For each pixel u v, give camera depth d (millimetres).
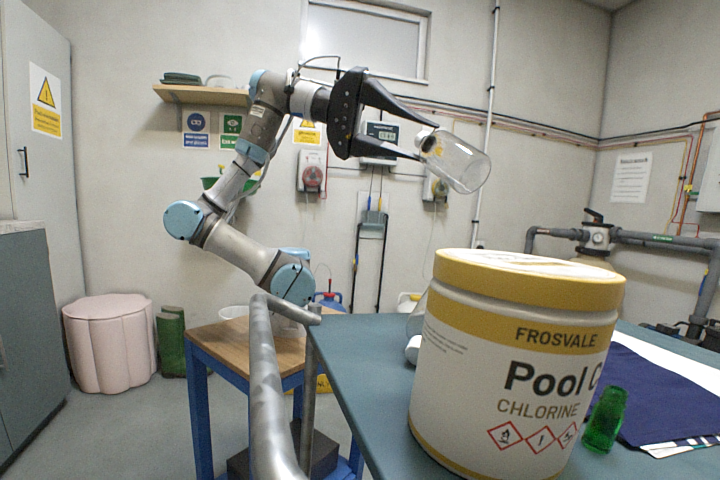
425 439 204
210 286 1870
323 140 1761
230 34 1544
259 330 277
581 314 143
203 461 827
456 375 179
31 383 1089
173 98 1465
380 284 1994
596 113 1982
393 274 2037
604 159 2007
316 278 1961
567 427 158
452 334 181
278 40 1588
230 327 789
